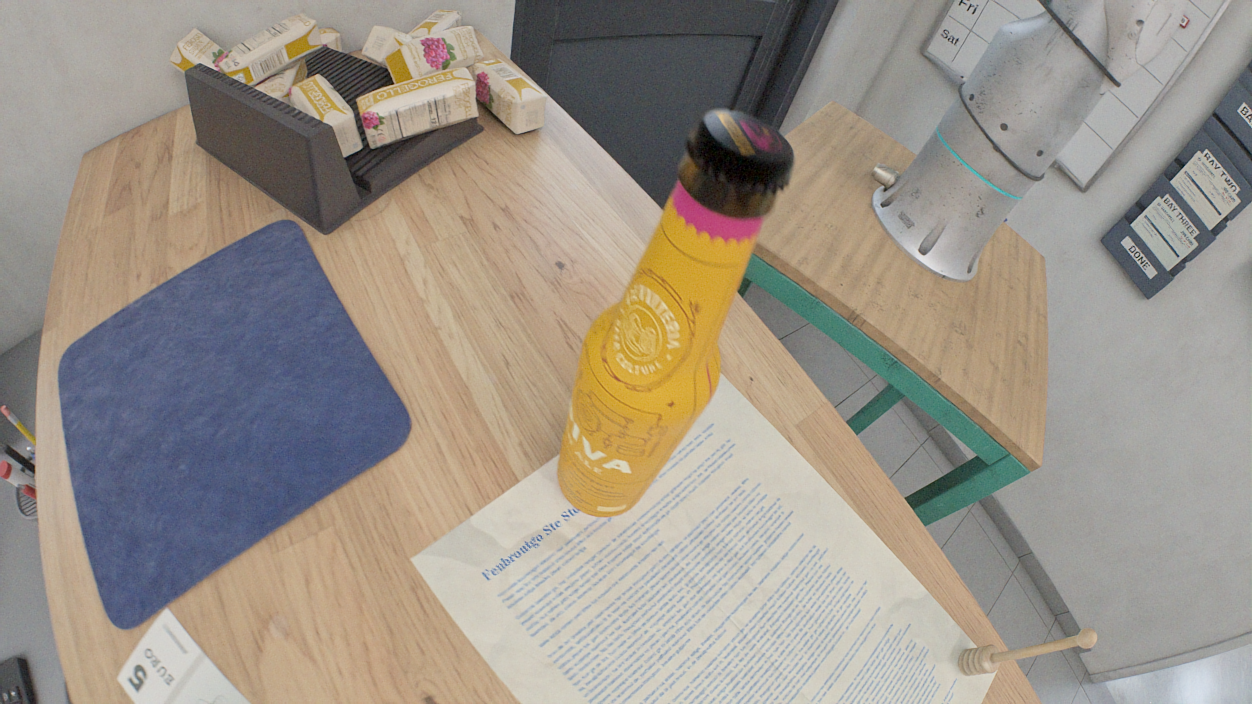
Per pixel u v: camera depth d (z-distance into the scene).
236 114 0.313
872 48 1.141
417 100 0.364
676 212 0.127
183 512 0.222
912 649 0.277
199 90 0.320
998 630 1.281
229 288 0.305
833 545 0.307
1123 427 1.011
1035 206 1.049
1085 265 0.986
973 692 0.265
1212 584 0.788
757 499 0.314
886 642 0.277
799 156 0.559
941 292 0.484
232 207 0.347
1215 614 0.773
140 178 0.343
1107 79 0.276
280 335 0.297
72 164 0.342
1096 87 0.288
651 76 1.046
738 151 0.106
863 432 1.577
